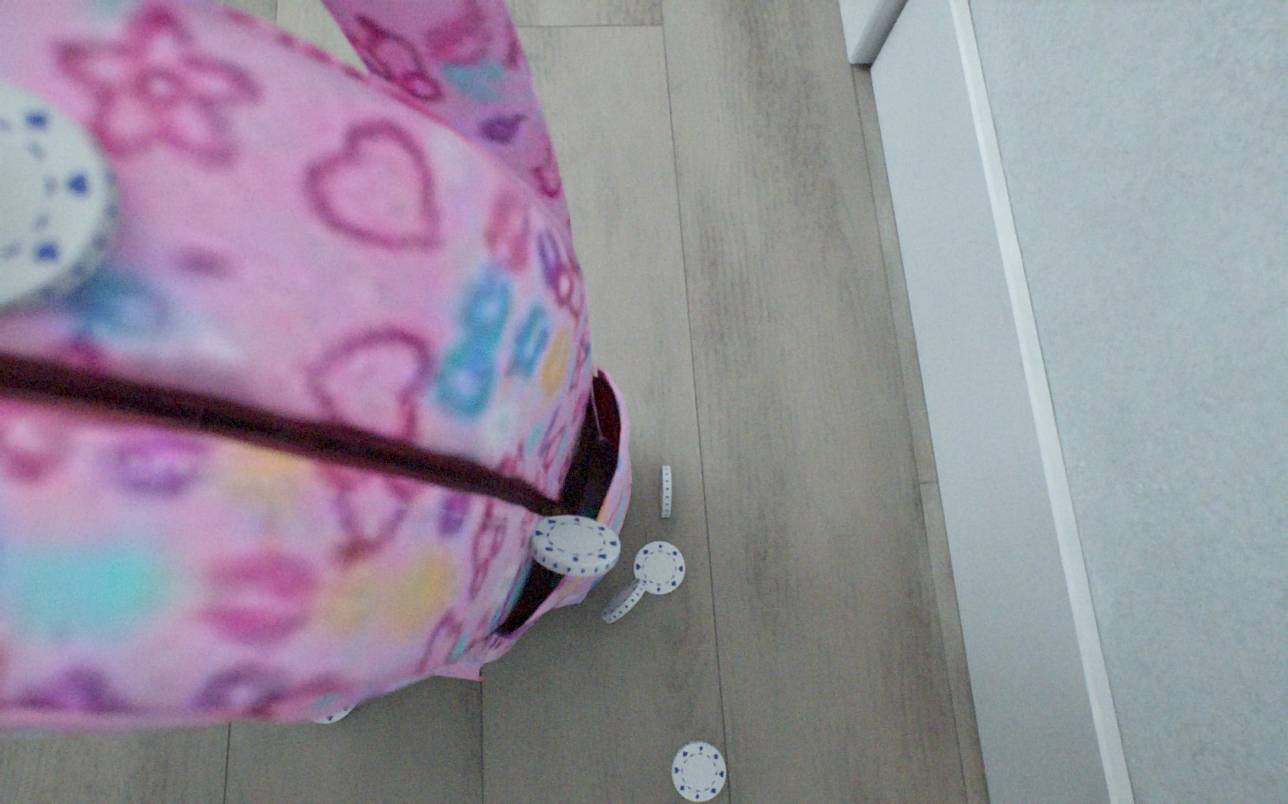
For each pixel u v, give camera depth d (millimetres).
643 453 534
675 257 574
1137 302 347
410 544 162
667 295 565
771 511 530
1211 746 319
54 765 462
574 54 613
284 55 135
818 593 518
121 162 119
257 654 136
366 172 140
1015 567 443
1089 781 383
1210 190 303
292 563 138
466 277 160
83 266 113
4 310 110
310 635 143
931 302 536
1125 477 362
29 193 109
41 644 116
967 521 499
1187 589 327
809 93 619
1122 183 353
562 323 209
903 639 514
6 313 113
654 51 619
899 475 542
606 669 497
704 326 561
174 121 122
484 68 209
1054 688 409
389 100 147
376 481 151
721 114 608
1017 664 446
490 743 481
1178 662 335
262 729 474
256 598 133
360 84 143
